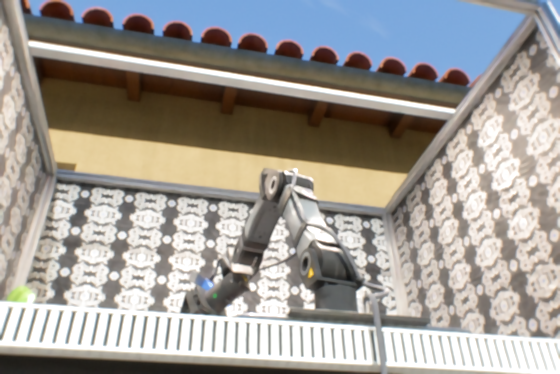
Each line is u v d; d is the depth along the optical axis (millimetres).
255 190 2689
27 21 2374
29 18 2376
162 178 2604
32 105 1467
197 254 1729
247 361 539
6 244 1415
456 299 1469
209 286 1232
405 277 1805
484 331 1322
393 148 3106
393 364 561
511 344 612
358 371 578
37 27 2387
